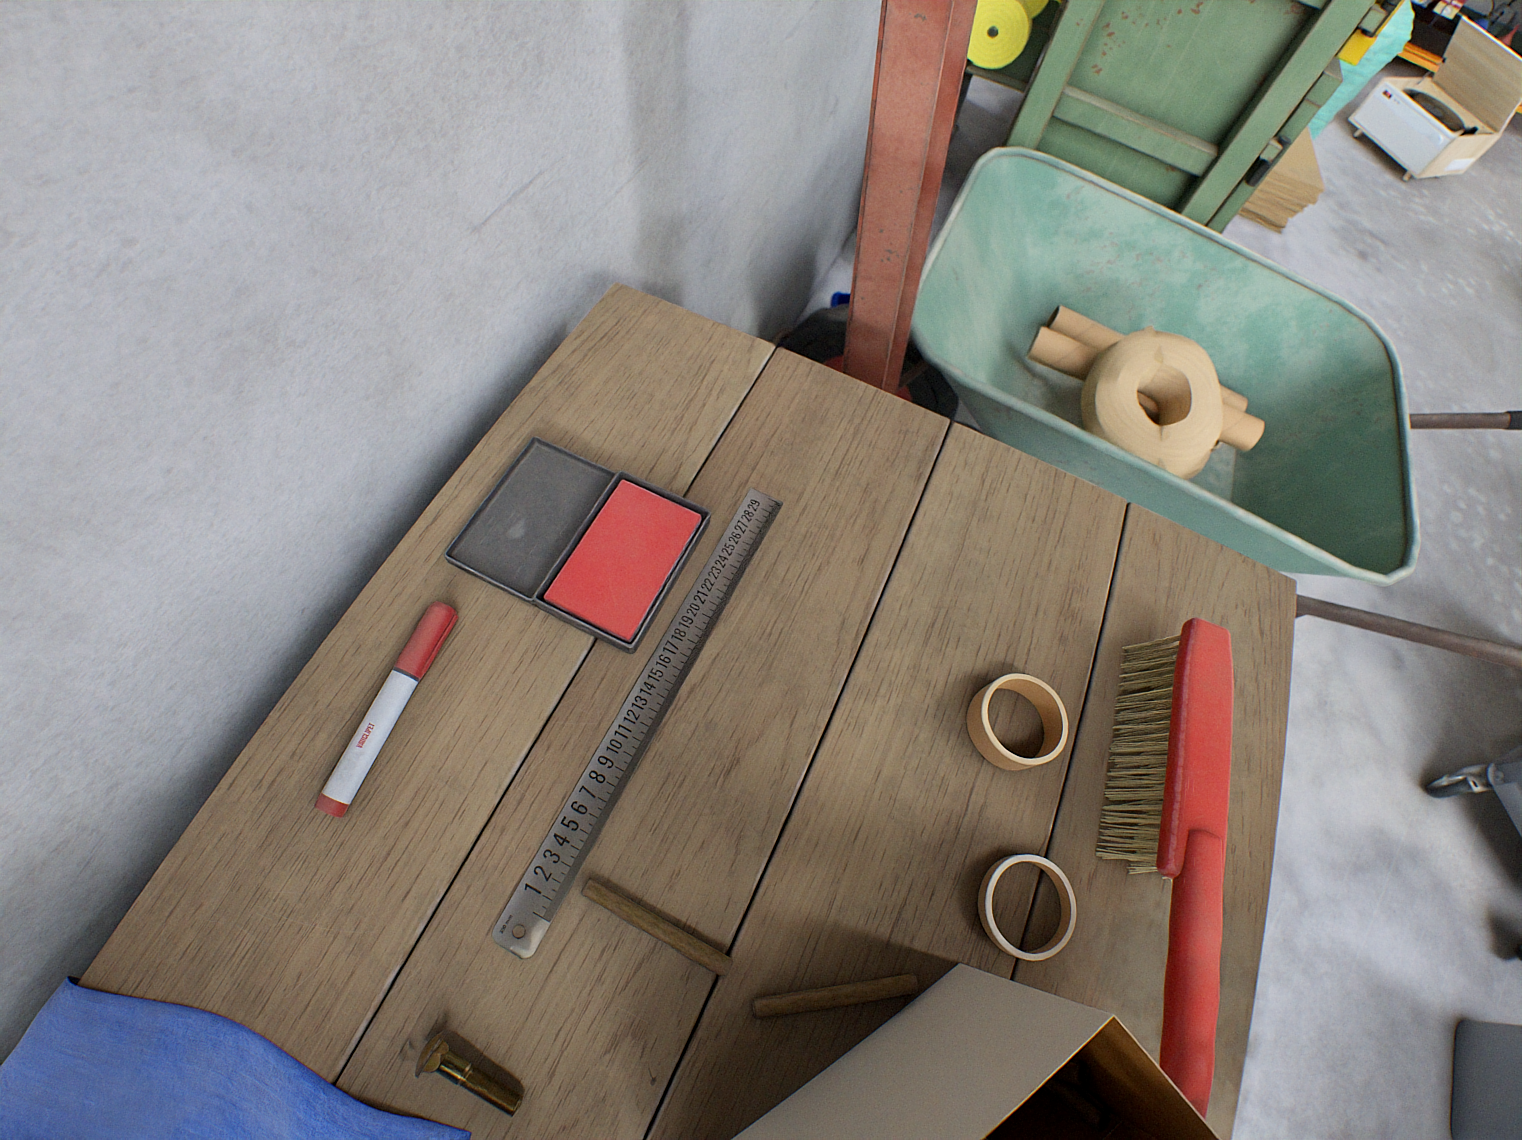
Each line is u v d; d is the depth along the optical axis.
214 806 0.347
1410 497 0.860
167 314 0.278
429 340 0.458
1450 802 1.262
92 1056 0.287
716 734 0.396
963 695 0.420
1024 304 1.191
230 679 0.410
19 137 0.198
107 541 0.294
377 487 0.475
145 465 0.298
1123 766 0.403
